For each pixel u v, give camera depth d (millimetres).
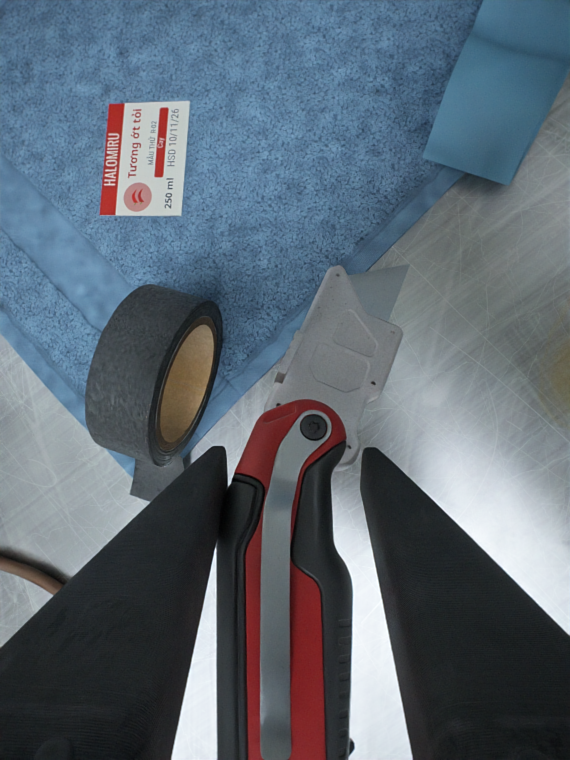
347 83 263
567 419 244
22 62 292
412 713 78
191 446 267
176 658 82
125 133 278
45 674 73
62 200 284
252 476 131
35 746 63
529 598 87
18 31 294
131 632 80
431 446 253
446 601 86
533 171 251
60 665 74
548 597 242
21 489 286
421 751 73
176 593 89
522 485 246
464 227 255
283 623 117
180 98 275
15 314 286
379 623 253
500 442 248
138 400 193
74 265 282
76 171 283
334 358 153
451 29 256
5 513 287
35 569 277
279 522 122
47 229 285
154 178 274
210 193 271
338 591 123
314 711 114
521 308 249
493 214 253
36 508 284
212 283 269
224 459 138
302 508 129
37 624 82
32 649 77
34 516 284
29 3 293
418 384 255
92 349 278
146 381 191
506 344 250
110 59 284
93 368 195
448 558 96
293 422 137
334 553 127
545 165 250
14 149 291
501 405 249
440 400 253
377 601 254
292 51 268
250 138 269
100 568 94
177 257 273
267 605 117
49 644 78
